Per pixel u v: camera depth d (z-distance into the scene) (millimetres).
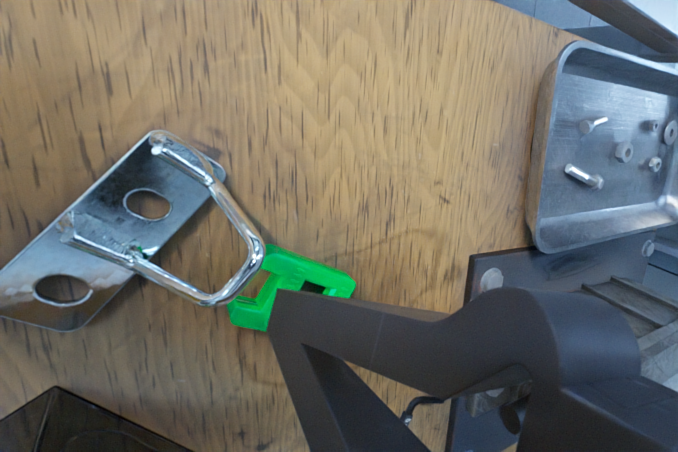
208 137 169
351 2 188
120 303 168
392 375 58
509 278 314
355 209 223
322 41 186
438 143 245
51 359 160
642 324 327
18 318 146
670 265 1635
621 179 369
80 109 143
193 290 152
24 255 142
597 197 353
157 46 150
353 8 190
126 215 156
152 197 163
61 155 144
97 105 145
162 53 152
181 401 195
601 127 325
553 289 358
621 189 375
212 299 150
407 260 257
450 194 263
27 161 139
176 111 160
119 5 141
